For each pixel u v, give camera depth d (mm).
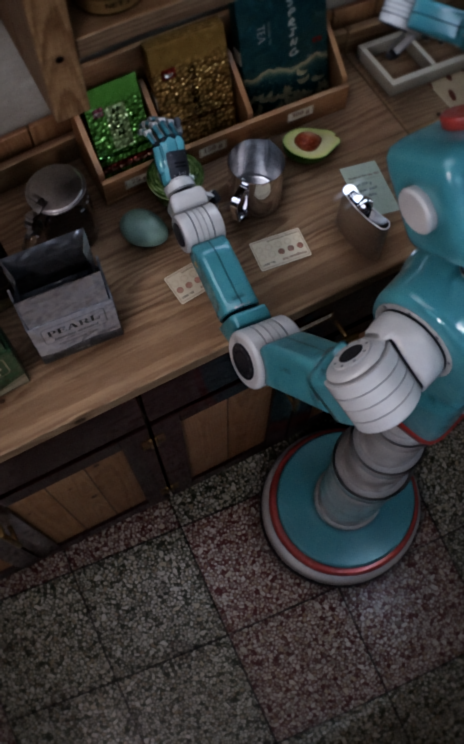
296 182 1265
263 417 1686
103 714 1840
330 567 1826
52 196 1111
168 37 1090
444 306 791
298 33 1174
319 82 1280
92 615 1921
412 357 810
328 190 1259
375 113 1312
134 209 1195
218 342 1176
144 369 1164
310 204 1251
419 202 670
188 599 1930
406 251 1221
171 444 1504
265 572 1949
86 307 1109
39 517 1547
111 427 1257
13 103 1140
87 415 1155
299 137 1233
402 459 1286
